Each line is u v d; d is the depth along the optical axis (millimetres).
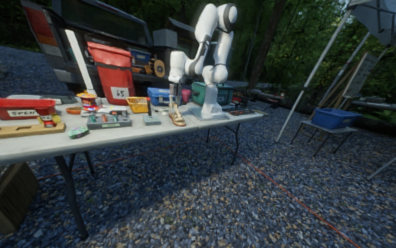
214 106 1129
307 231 1164
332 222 1281
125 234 951
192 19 26269
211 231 1025
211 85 1082
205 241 967
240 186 1437
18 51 7148
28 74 4103
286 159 2050
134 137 711
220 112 1207
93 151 1627
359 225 1304
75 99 982
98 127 706
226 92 1530
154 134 769
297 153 2290
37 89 3190
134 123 828
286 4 20129
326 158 2281
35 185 1155
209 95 1084
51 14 2044
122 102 1051
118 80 984
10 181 909
